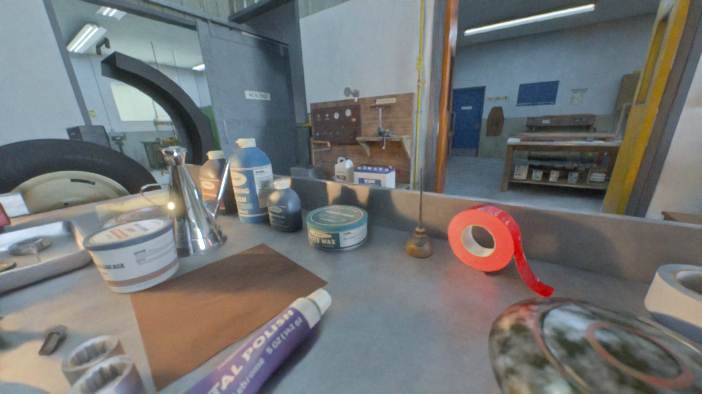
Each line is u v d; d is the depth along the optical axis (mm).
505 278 350
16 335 275
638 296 304
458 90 7625
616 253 335
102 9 4116
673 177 1531
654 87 1572
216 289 346
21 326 288
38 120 2109
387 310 298
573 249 362
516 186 4188
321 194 620
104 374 192
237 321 286
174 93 1281
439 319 281
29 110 2060
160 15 2706
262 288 345
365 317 288
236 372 202
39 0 2015
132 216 546
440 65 2181
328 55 2659
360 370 226
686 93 1405
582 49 5841
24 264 425
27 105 2048
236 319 289
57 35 2122
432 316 286
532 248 392
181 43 6083
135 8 2524
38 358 245
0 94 1927
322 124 2613
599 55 5713
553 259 380
